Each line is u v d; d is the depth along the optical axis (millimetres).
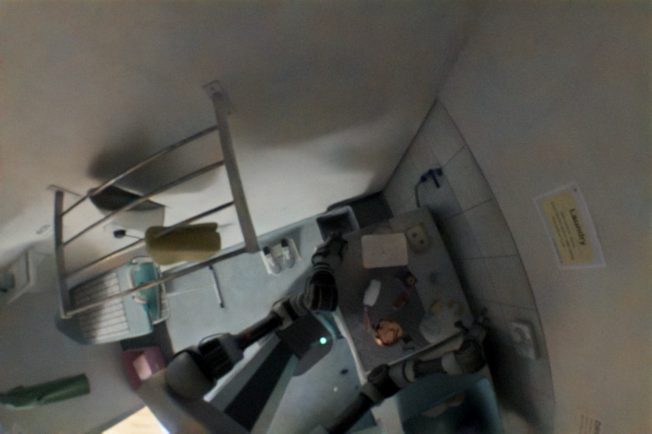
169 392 405
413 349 855
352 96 600
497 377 854
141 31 228
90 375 1006
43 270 665
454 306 900
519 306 640
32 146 237
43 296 883
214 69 366
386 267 945
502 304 737
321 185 1191
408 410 632
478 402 704
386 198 1762
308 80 489
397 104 710
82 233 360
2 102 111
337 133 762
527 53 347
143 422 1389
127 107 337
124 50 238
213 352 556
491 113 533
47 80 173
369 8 349
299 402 1522
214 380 477
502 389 818
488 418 641
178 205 794
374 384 685
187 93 387
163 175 591
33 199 338
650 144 163
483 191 684
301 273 1765
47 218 433
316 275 616
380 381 679
